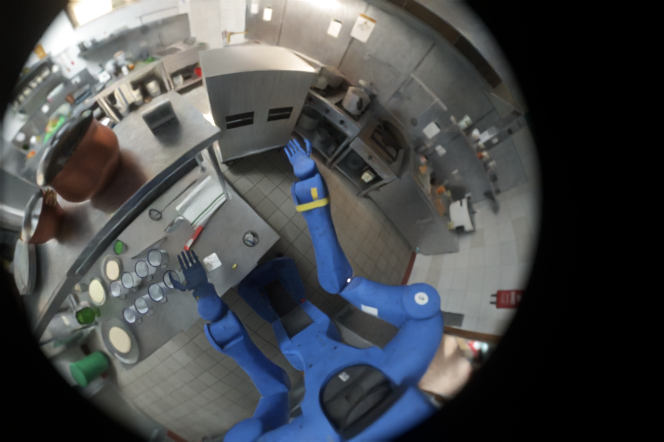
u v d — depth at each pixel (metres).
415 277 1.349
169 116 0.274
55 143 0.120
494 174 0.516
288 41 1.569
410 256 1.682
